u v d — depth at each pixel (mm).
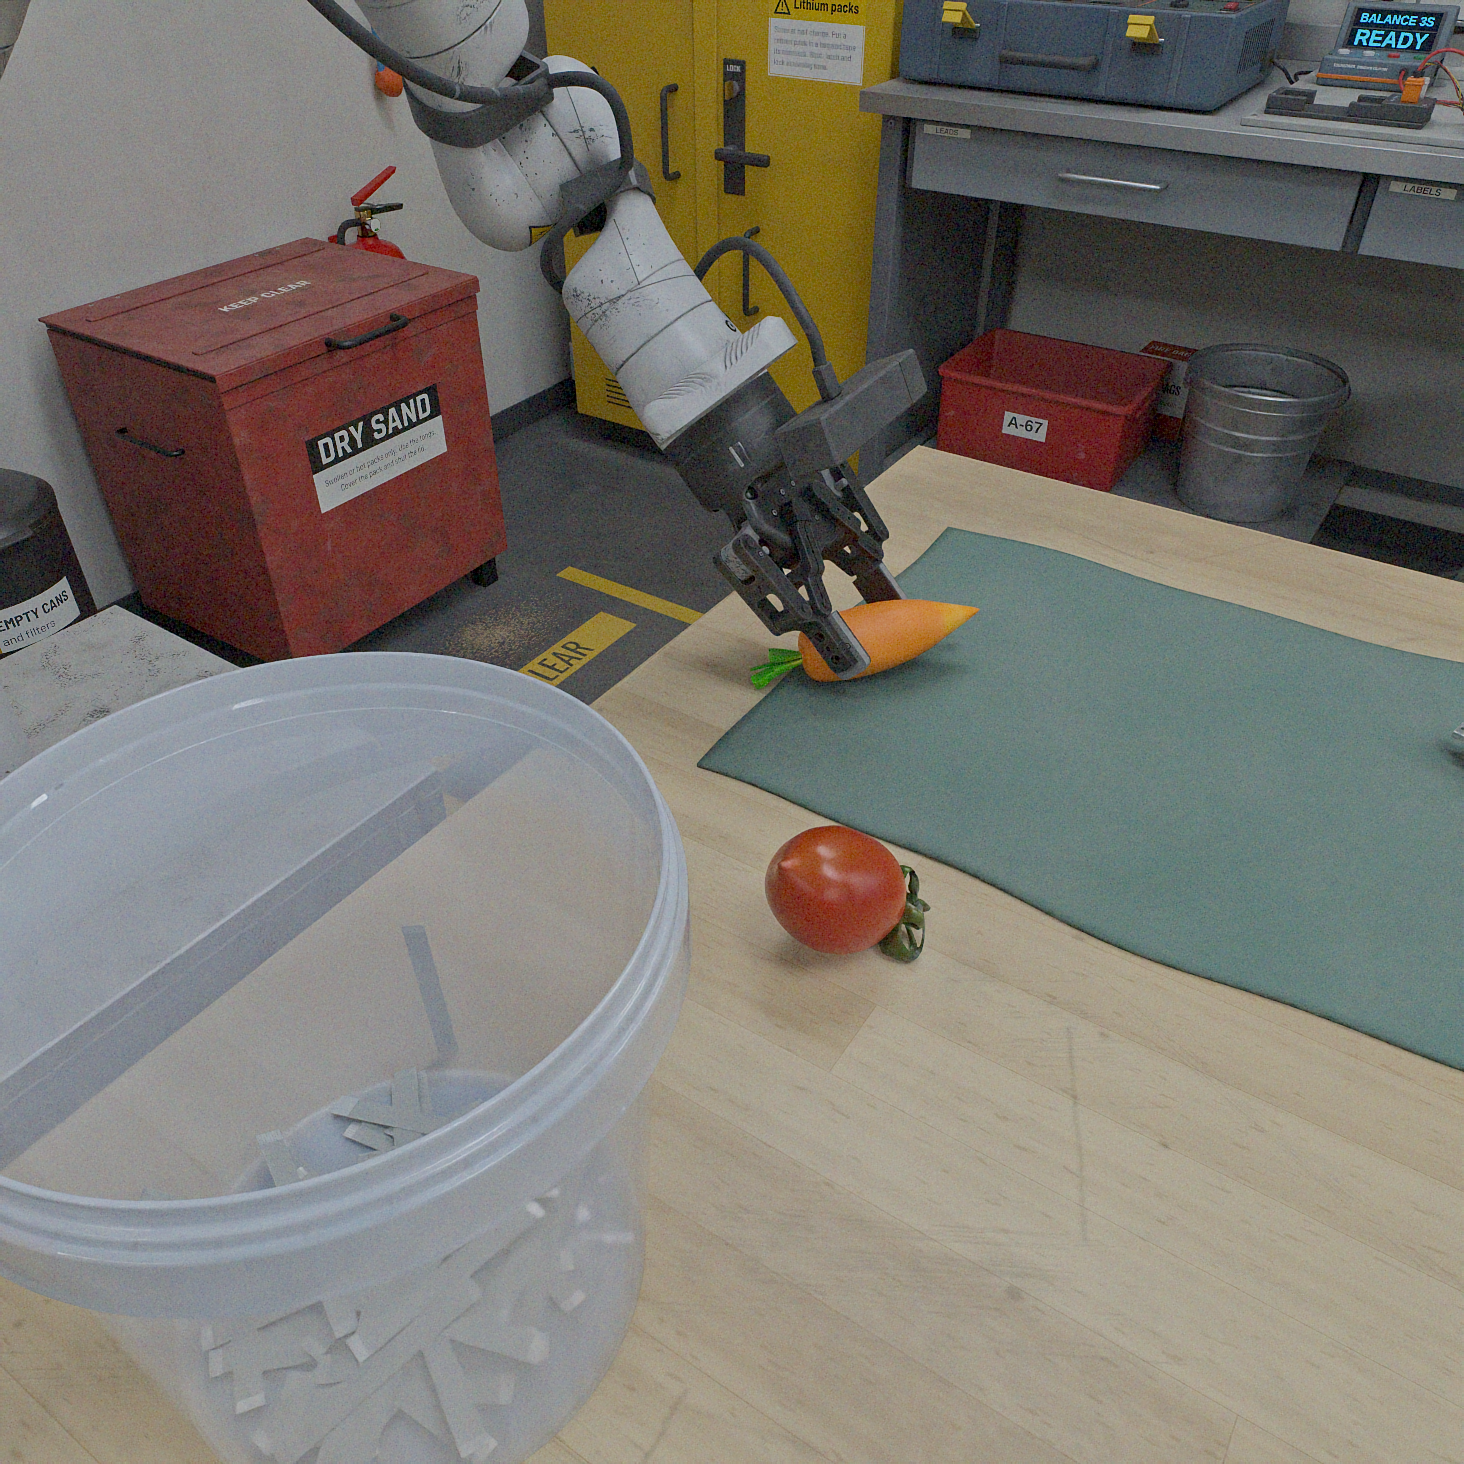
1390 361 2420
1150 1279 431
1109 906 572
